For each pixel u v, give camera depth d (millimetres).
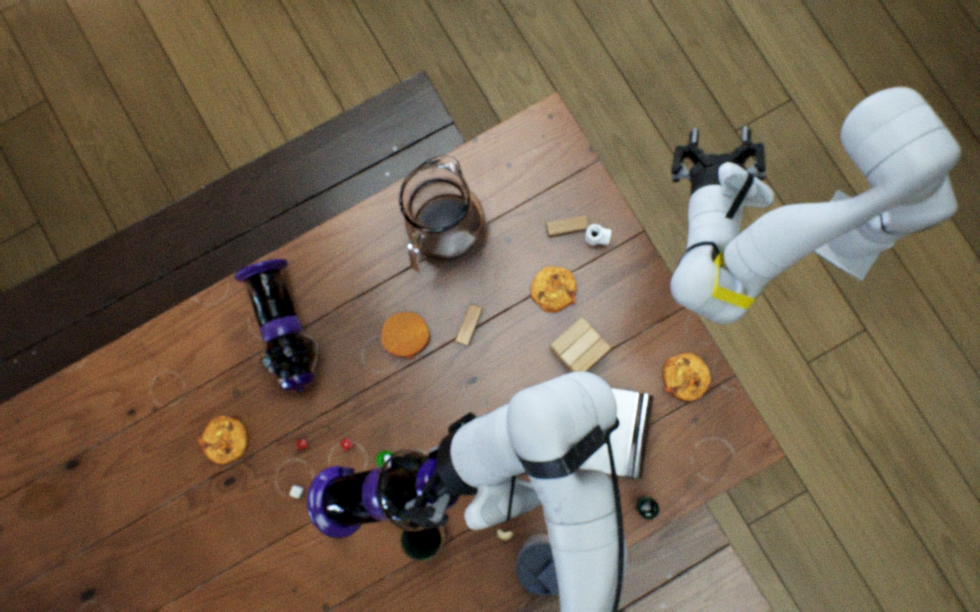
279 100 2487
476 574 1559
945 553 2238
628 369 1595
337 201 1974
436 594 1558
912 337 2315
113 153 2489
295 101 2484
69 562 1596
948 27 2423
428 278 1635
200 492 1602
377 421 1604
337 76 2488
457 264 1636
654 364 1594
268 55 2506
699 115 2423
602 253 1626
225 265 1966
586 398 795
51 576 1594
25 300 1977
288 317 1560
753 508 2275
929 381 2297
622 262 1622
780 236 1039
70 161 2492
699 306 1150
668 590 1827
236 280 1590
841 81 2417
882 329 2321
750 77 2430
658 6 2471
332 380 1618
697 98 2430
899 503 2260
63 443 1626
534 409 775
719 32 2452
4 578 1598
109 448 1620
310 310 1637
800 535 2261
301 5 2522
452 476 945
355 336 1627
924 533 2247
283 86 2492
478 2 2498
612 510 804
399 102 1998
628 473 1551
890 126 906
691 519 1844
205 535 1591
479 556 1563
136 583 1585
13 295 1980
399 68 2483
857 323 2326
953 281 2329
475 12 2494
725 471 1563
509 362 1607
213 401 1623
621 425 1570
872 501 2264
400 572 1566
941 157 892
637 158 2415
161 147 2484
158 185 2470
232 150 2473
